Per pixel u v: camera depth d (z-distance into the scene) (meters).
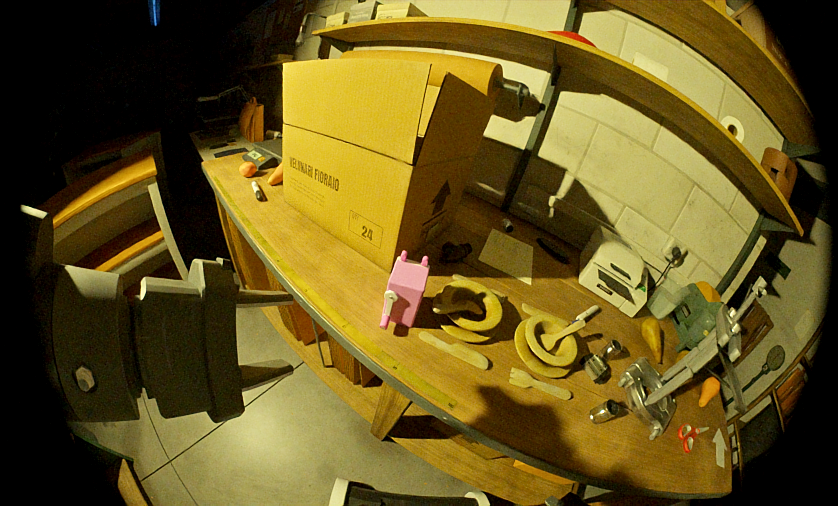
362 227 0.433
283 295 0.165
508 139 0.799
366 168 0.372
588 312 0.455
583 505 0.177
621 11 0.345
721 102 0.255
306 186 0.483
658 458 0.151
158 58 1.905
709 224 0.439
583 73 0.515
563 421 0.247
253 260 0.897
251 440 0.566
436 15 0.699
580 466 0.180
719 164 0.350
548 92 0.622
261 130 1.186
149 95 2.278
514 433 0.231
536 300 0.480
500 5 0.566
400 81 0.268
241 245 0.819
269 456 0.545
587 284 0.554
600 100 0.559
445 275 0.483
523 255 0.632
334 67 0.305
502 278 0.521
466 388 0.284
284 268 0.381
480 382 0.295
